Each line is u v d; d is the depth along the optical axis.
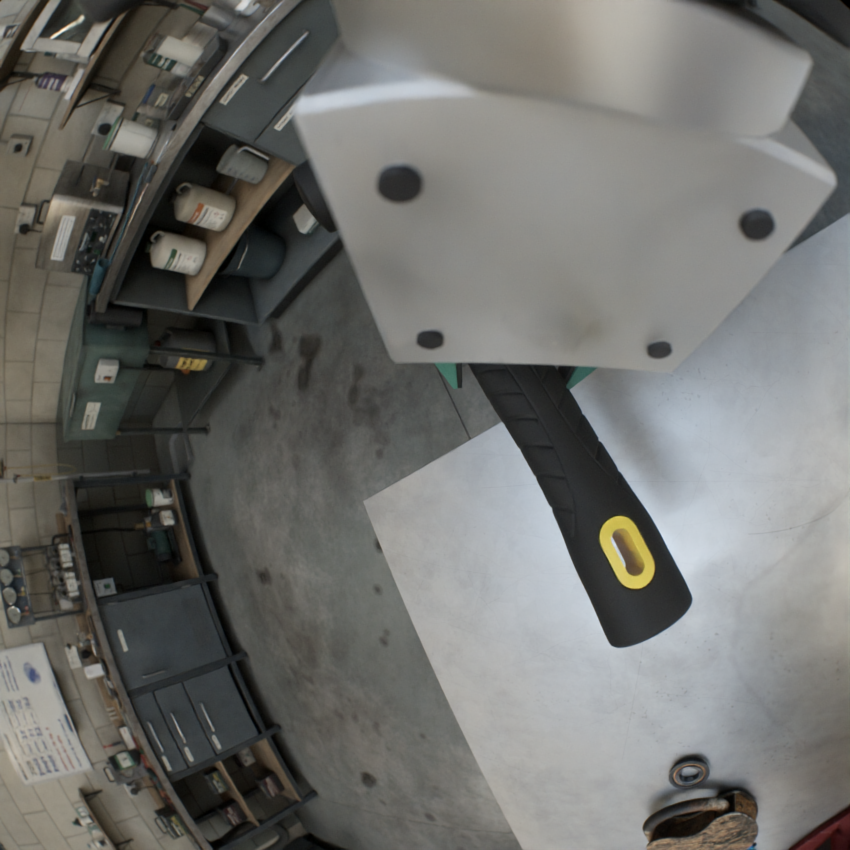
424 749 1.412
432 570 0.325
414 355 0.096
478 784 1.262
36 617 1.501
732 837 0.134
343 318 1.567
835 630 0.143
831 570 0.151
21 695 1.244
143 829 1.322
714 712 0.190
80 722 1.488
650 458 0.228
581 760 0.246
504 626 0.289
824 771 0.116
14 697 1.193
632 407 0.234
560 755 0.257
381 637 1.512
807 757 0.132
